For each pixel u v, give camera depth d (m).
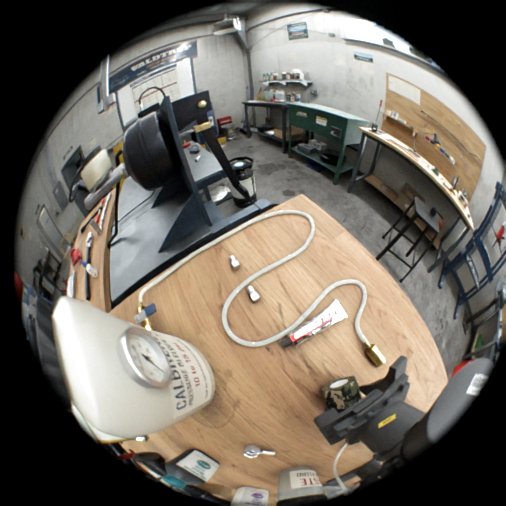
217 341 0.239
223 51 1.071
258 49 1.064
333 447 0.094
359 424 0.054
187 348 0.193
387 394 0.064
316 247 0.326
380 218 1.559
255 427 0.149
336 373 0.198
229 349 0.232
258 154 2.386
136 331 0.087
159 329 0.245
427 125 0.530
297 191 1.800
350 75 0.814
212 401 0.178
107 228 0.501
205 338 0.242
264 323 0.254
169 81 0.631
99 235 0.485
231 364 0.218
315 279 0.290
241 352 0.230
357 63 0.511
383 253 1.153
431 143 0.636
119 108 0.471
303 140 2.332
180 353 0.160
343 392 0.142
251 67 1.707
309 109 1.327
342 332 0.236
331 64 0.807
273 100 1.720
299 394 0.185
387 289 0.266
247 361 0.221
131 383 0.053
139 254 0.403
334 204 1.673
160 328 0.247
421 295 1.043
